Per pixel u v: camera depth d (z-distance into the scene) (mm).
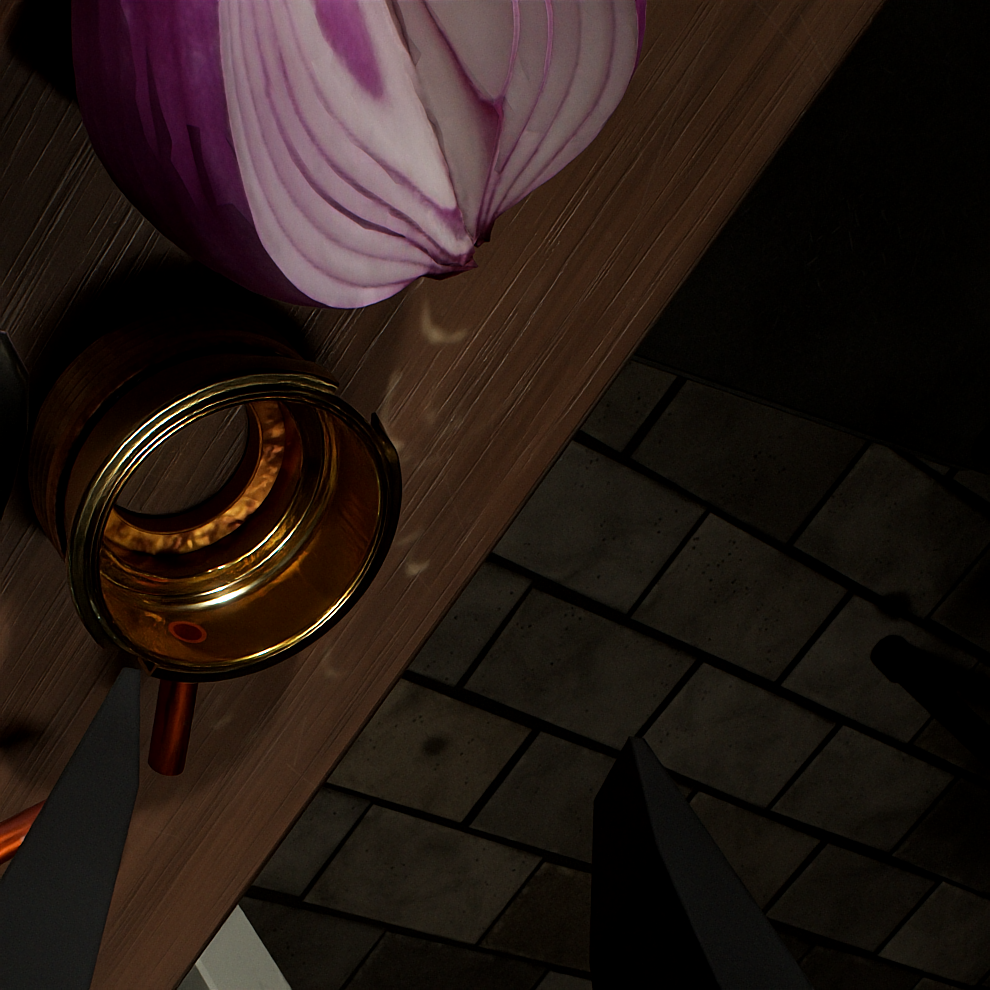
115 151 247
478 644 1485
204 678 326
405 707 1496
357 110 251
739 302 742
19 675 344
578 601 1509
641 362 745
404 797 1561
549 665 1538
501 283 337
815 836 1862
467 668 1500
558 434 365
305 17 237
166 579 330
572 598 1504
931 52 706
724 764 1721
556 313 346
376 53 251
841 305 767
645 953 179
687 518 1498
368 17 247
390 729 1504
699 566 1542
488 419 355
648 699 1618
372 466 313
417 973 1716
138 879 391
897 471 1573
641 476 1452
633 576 1513
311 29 238
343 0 241
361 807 1544
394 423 346
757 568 1575
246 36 230
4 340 179
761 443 1483
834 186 726
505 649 1504
